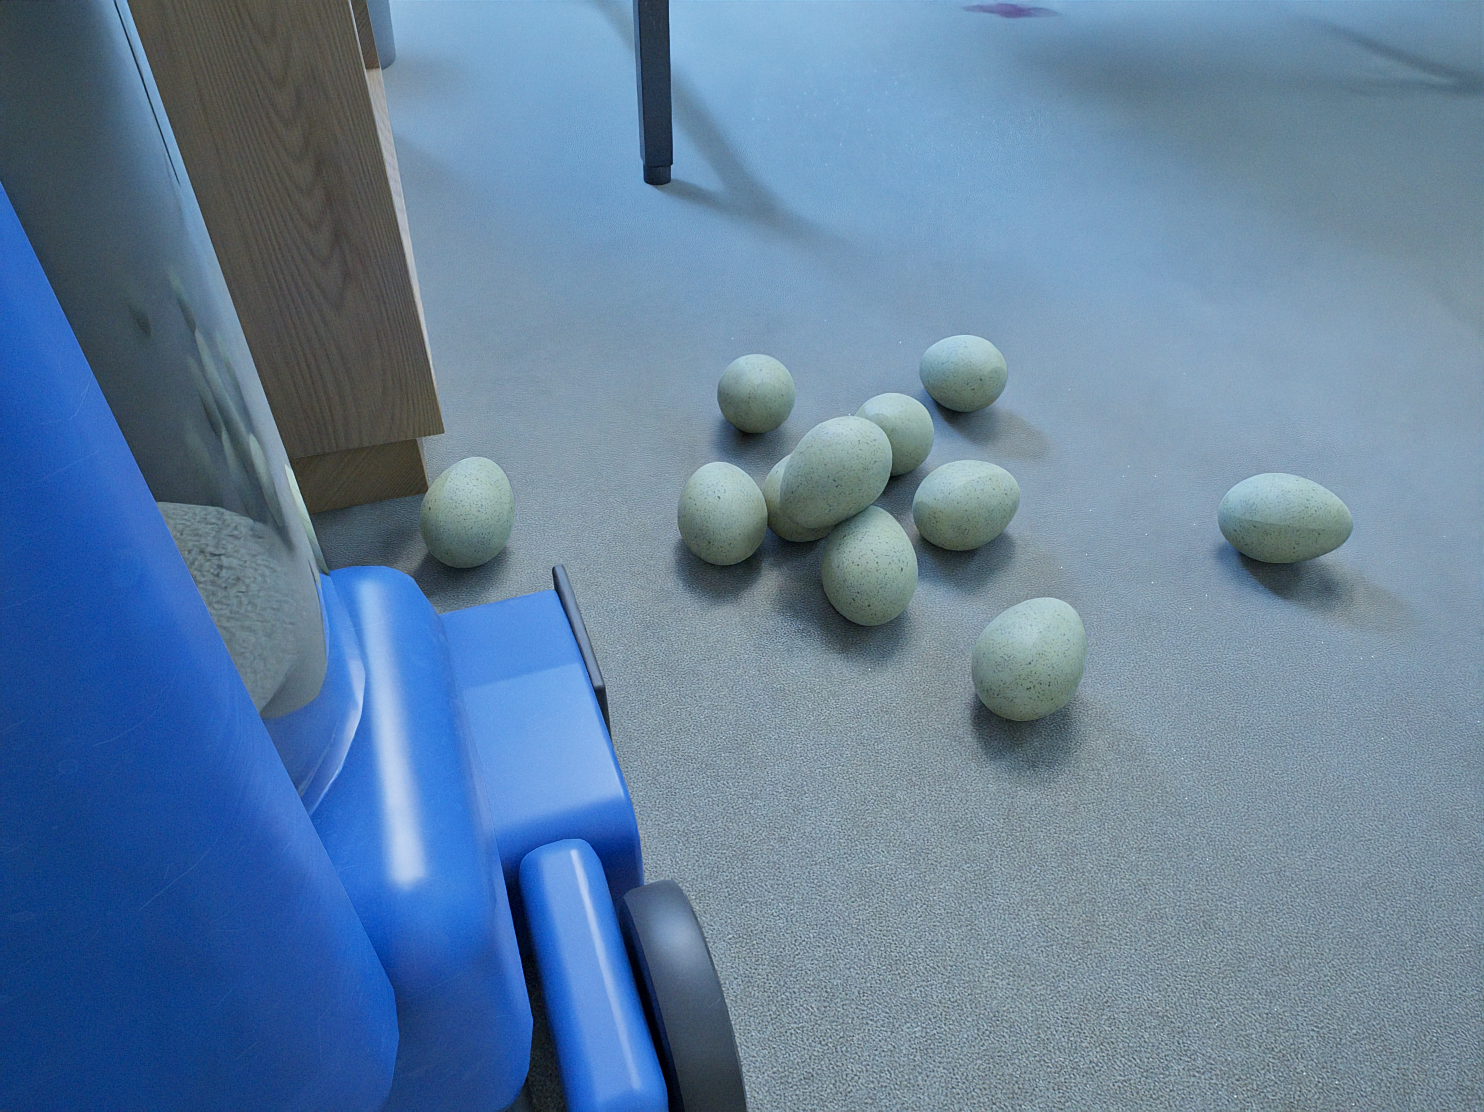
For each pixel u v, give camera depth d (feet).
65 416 0.345
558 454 2.424
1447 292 3.127
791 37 5.200
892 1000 1.439
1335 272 3.221
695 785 1.712
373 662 0.950
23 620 0.340
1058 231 3.428
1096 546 2.193
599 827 1.360
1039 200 3.628
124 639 0.378
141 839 0.422
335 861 0.784
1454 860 1.619
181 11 1.518
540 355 2.771
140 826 0.418
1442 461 2.448
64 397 0.345
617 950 1.184
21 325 0.323
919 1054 1.383
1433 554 2.186
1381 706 1.861
